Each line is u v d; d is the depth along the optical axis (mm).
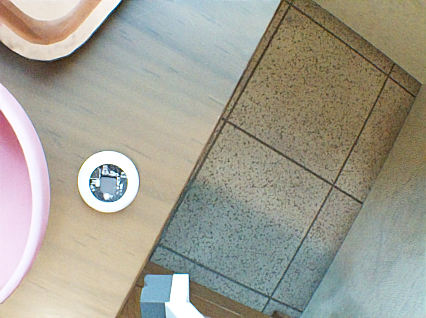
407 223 927
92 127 243
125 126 247
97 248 249
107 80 242
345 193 1093
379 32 992
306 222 1073
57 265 245
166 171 255
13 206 226
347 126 1075
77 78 238
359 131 1085
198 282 1023
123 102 246
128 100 246
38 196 183
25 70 231
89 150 244
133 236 253
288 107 1035
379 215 1028
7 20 216
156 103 250
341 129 1072
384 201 1037
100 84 242
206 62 254
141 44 245
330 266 1098
